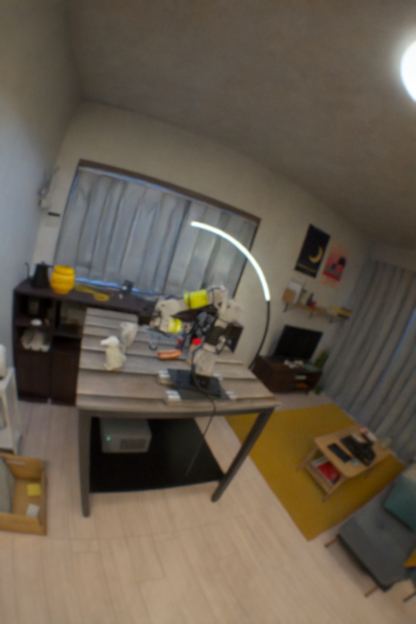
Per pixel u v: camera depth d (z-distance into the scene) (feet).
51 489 3.368
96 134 4.794
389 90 1.801
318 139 4.058
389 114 2.281
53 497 3.236
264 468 5.673
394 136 2.728
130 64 2.770
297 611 2.102
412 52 0.918
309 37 1.504
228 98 3.579
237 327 6.881
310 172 5.952
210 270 7.575
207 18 1.549
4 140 2.005
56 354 5.204
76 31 1.679
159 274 7.026
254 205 7.253
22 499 2.848
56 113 3.253
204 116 4.569
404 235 7.152
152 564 2.734
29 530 2.303
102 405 2.394
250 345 9.472
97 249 5.996
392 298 8.761
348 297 10.775
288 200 7.605
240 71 2.646
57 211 5.259
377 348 9.060
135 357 3.577
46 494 3.172
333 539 3.736
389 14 0.644
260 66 2.398
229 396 3.132
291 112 3.446
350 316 10.470
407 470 4.636
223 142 5.858
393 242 8.639
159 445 4.659
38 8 0.713
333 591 2.450
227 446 6.209
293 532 3.903
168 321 2.759
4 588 1.260
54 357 5.360
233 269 7.997
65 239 5.611
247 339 9.291
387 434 7.714
